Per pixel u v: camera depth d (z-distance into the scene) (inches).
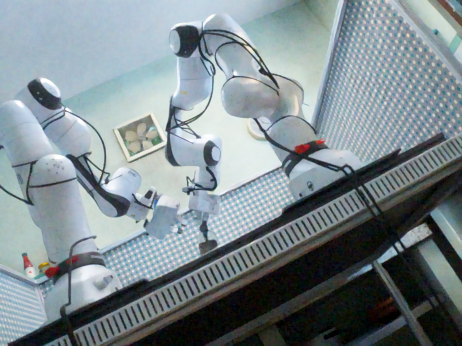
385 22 49.49
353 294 107.52
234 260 33.63
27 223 117.19
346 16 56.43
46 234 39.75
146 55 134.03
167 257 85.48
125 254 85.97
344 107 68.78
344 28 58.24
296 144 42.34
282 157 43.35
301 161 41.26
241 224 87.66
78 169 53.58
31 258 113.24
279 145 39.69
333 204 35.15
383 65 53.85
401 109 54.54
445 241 112.07
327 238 35.64
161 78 134.96
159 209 59.77
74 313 33.06
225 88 44.08
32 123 44.77
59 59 118.64
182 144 60.90
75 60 121.82
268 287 52.39
